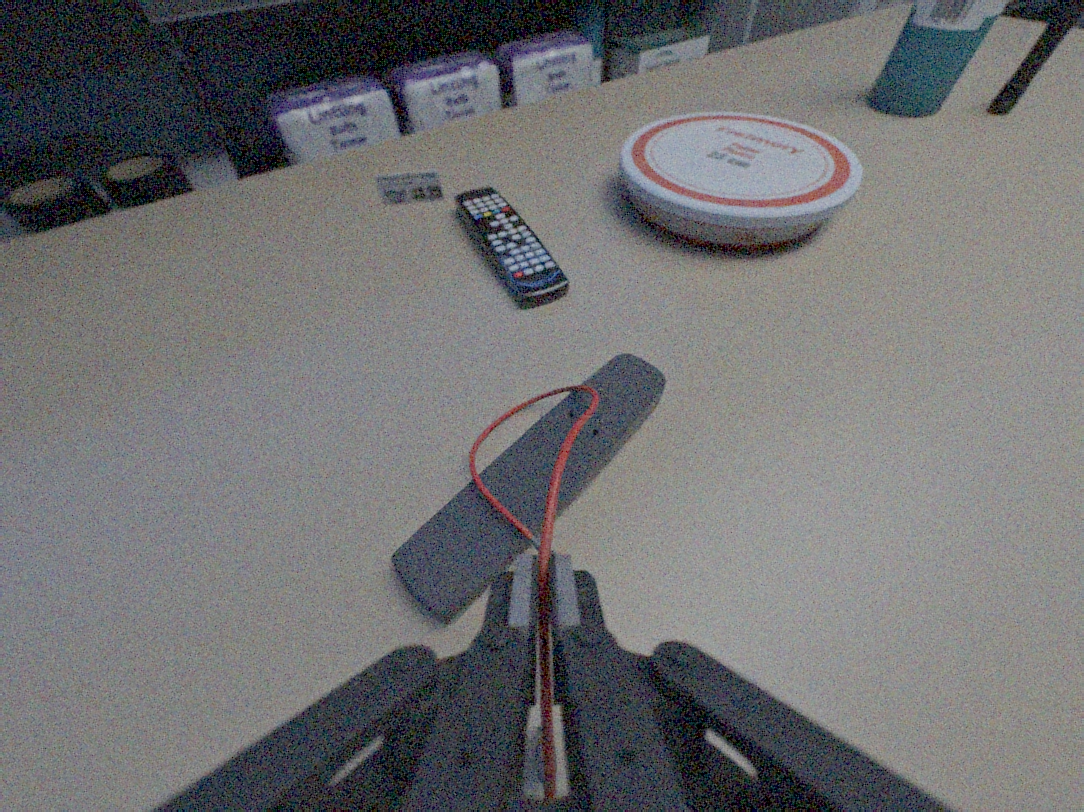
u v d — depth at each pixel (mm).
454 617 203
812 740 66
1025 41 737
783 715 70
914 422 271
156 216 466
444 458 266
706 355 312
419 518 243
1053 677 187
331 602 217
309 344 334
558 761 176
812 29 828
